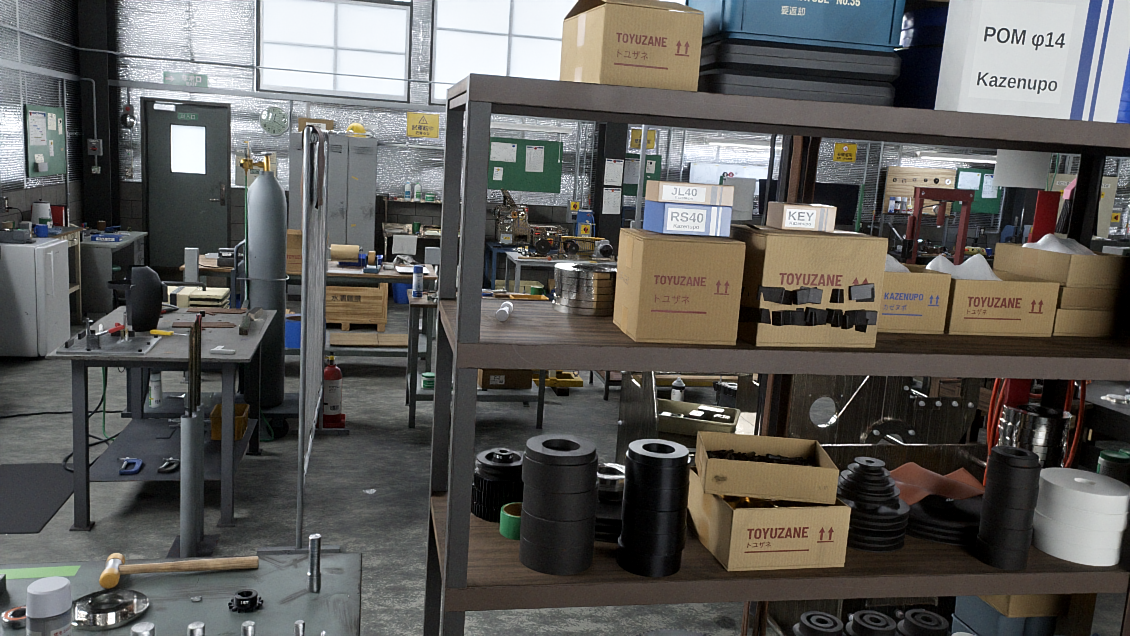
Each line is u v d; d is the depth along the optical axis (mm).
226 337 4636
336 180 10309
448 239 2187
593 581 1864
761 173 11802
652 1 1909
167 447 4822
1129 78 2009
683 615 3848
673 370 1801
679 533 1904
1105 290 2247
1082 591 2084
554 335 1843
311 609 1997
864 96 1949
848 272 1890
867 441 4433
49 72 8926
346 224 10433
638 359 1783
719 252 1823
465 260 1687
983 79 1830
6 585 2029
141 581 2077
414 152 10972
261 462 5300
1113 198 12689
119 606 1921
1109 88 1886
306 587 2079
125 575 2100
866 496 2109
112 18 10092
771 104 1744
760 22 1885
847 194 10087
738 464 1996
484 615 3738
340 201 10357
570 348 1752
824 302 1889
